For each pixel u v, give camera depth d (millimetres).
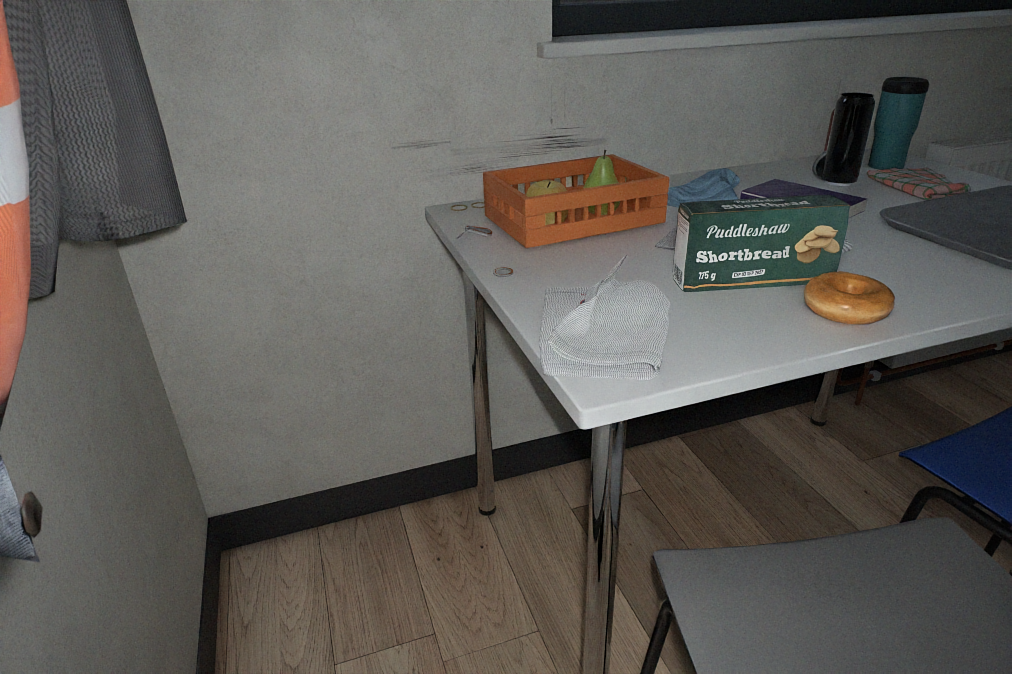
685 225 862
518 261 1005
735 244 864
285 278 1253
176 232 1153
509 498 1602
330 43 1100
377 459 1511
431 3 1124
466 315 1311
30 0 538
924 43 1494
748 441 1769
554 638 1263
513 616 1309
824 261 888
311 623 1307
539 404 1596
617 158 1198
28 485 654
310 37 1087
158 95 1053
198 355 1264
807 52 1405
